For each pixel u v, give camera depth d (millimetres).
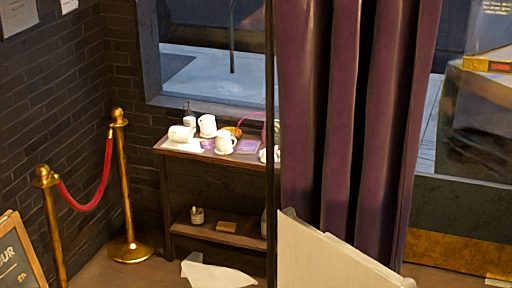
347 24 2123
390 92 2243
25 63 3431
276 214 4197
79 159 4018
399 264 2629
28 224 3648
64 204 3939
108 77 4177
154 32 4123
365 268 2015
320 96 2498
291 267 2310
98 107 4130
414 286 1942
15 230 3059
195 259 4265
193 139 3941
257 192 4174
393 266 2556
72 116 3886
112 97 4233
